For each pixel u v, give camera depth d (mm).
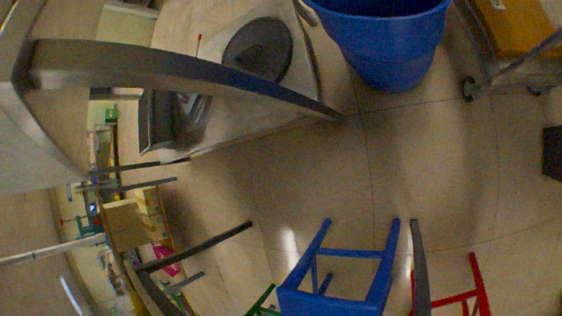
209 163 1185
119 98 814
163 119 875
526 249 227
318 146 785
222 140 700
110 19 1200
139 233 1705
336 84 709
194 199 1356
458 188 487
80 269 2262
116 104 4196
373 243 694
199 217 1353
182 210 1516
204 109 712
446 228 517
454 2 215
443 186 525
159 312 239
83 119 442
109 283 2872
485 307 184
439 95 494
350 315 301
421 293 240
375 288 332
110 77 100
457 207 490
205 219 1306
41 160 113
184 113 849
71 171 293
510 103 294
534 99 194
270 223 968
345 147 726
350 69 668
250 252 1086
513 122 299
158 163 1081
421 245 411
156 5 2111
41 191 1436
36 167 118
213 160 1157
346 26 248
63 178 333
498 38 148
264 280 1063
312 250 574
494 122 363
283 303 397
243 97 274
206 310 1799
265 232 995
